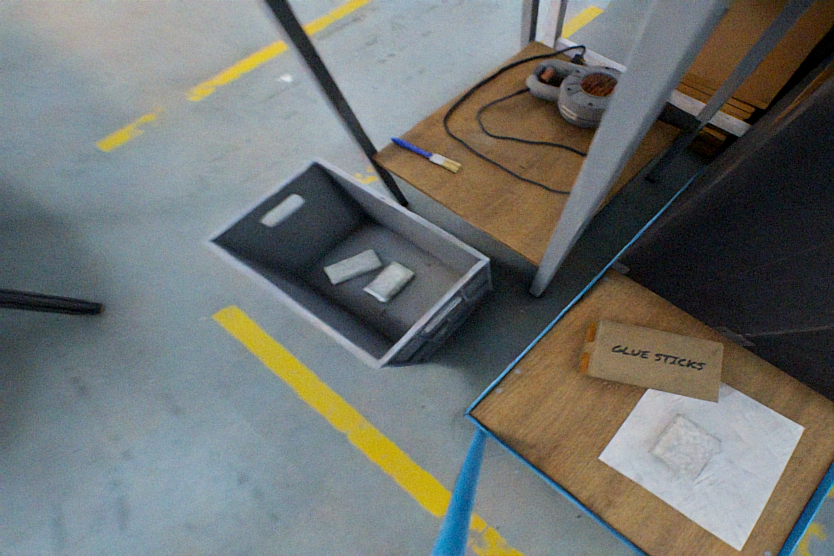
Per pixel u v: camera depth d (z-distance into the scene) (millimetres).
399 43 1031
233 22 1069
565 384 525
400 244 775
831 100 202
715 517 462
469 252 512
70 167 876
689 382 439
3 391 683
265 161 879
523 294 748
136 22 1072
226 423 659
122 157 886
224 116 934
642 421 504
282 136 908
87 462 637
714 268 412
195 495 617
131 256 786
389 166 610
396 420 659
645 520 462
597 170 246
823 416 507
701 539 454
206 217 822
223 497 616
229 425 658
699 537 455
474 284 587
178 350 710
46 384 687
